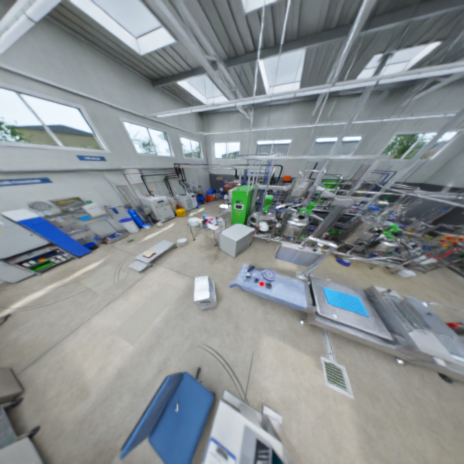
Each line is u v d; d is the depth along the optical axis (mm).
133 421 1259
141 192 4769
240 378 1524
